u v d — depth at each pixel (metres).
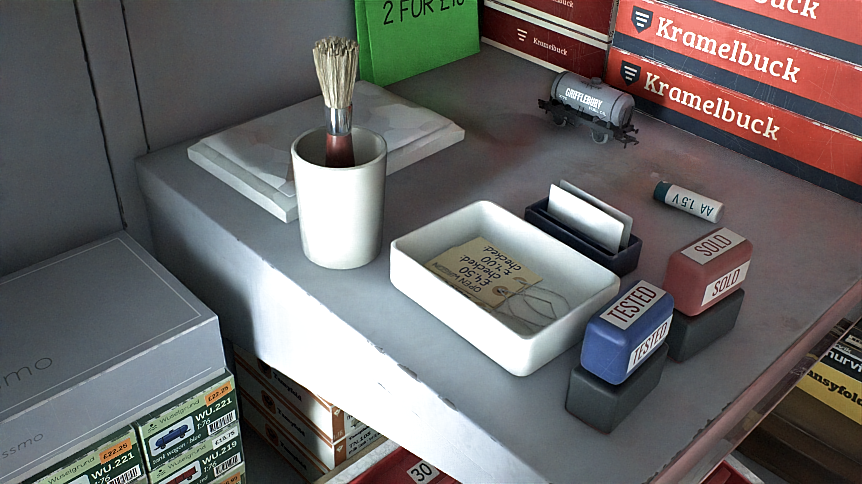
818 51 0.589
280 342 0.565
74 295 0.561
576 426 0.423
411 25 0.747
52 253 0.617
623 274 0.524
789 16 0.595
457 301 0.462
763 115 0.638
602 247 0.522
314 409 0.701
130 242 0.613
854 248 0.563
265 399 0.775
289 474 0.788
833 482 0.762
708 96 0.666
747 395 0.450
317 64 0.462
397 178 0.617
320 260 0.520
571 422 0.425
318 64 0.463
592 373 0.412
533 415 0.428
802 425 0.764
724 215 0.591
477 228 0.550
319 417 0.700
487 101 0.730
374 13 0.714
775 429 0.786
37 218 0.596
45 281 0.572
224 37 0.638
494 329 0.445
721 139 0.673
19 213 0.585
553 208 0.552
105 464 0.530
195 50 0.626
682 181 0.627
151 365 0.527
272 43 0.673
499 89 0.751
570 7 0.745
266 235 0.551
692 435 0.420
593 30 0.736
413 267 0.483
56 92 0.565
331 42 0.462
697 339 0.458
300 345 0.543
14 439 0.479
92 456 0.519
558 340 0.452
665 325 0.413
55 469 0.506
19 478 0.495
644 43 0.691
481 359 0.461
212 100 0.656
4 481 0.487
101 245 0.609
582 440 0.415
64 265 0.588
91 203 0.621
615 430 0.421
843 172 0.609
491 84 0.759
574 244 0.524
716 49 0.646
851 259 0.552
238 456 0.621
